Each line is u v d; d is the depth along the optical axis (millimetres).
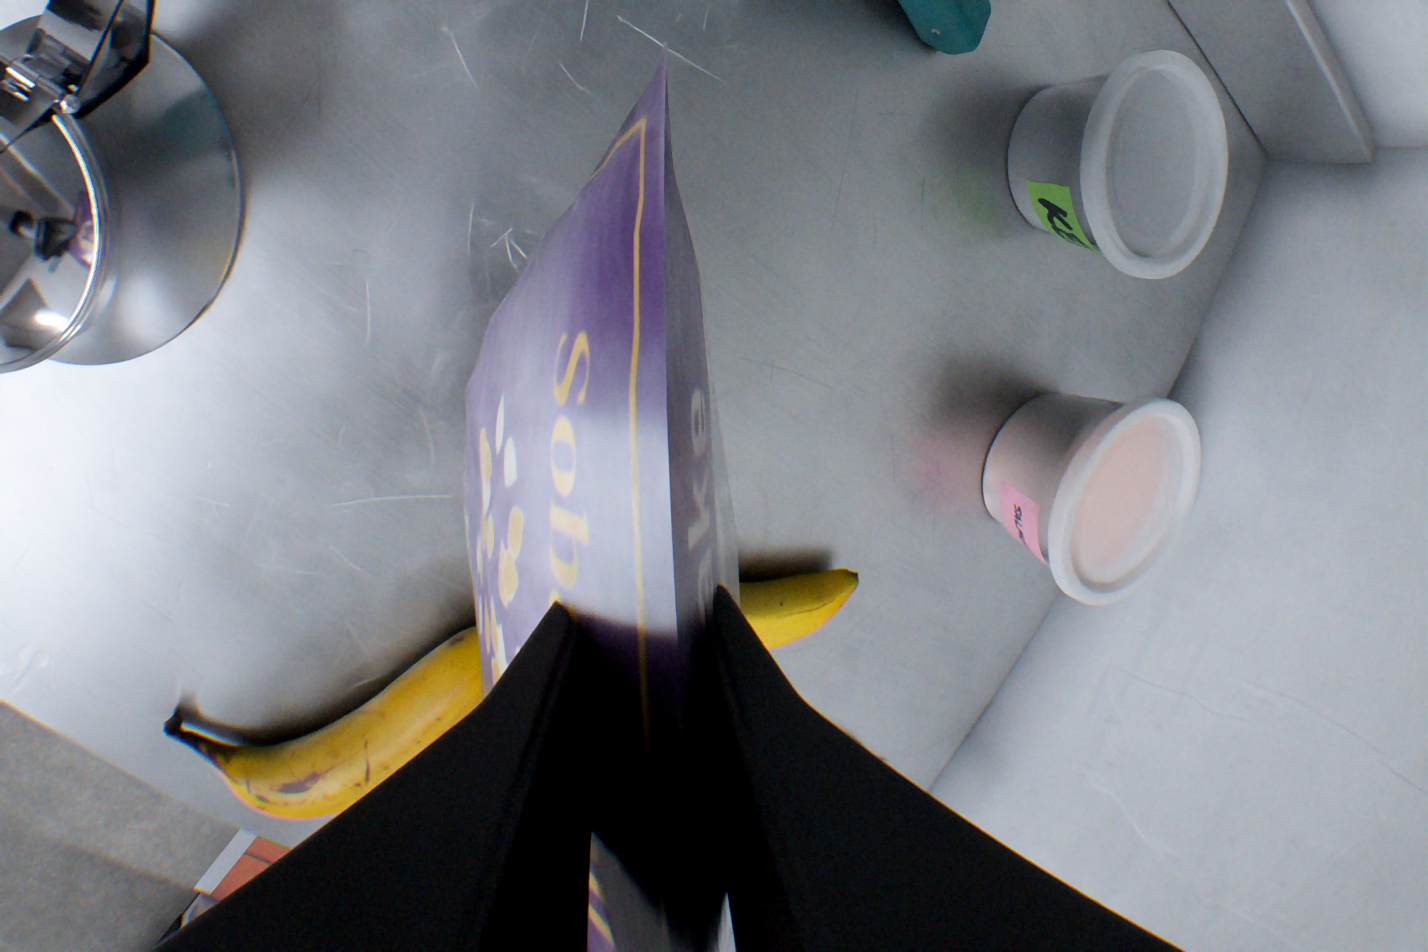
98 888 543
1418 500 323
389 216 269
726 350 332
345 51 267
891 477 368
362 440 251
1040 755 351
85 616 179
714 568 78
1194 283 506
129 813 618
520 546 85
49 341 142
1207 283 514
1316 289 475
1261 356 471
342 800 187
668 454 61
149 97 209
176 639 196
